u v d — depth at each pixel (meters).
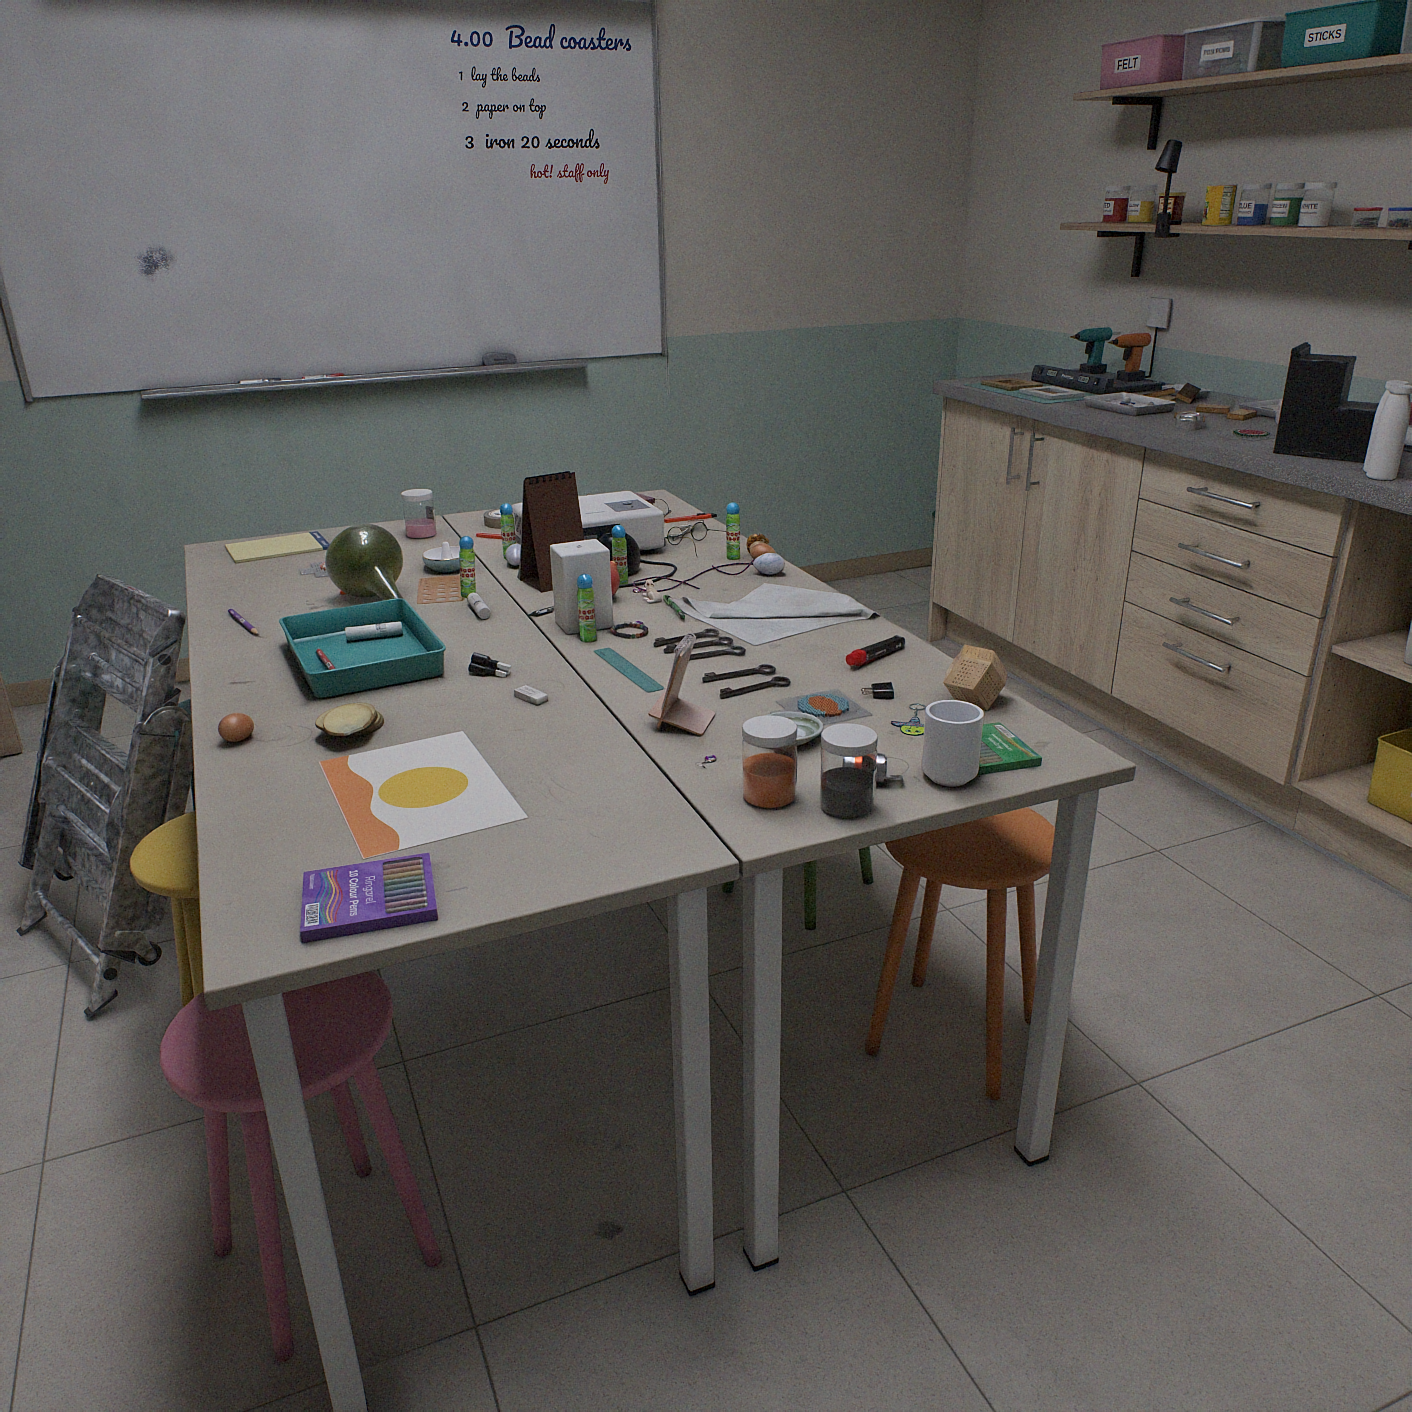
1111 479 3.096
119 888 2.211
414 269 3.656
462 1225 1.801
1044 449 3.325
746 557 2.509
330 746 1.681
